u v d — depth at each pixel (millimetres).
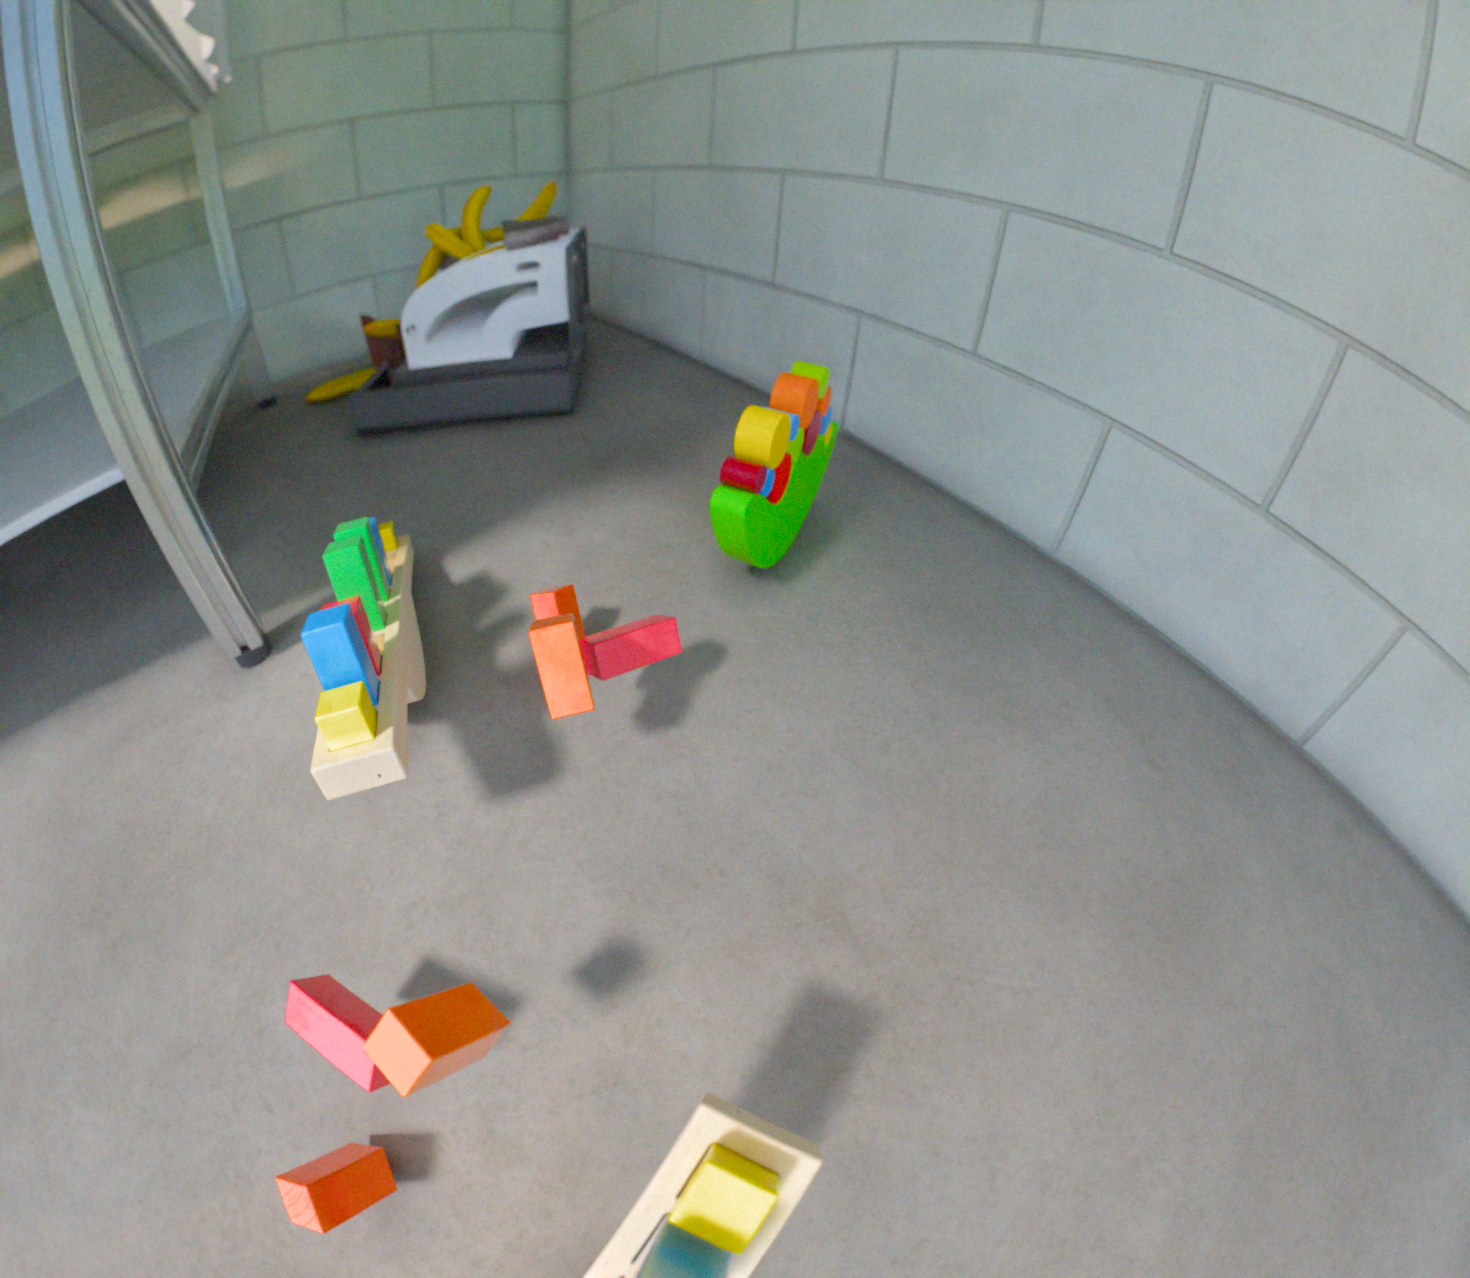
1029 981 311
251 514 678
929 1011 302
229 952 282
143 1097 187
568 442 827
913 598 597
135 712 414
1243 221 318
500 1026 212
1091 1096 247
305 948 298
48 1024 190
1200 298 392
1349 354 290
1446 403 222
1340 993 251
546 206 917
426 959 309
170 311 834
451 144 1007
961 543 682
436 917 331
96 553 607
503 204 1185
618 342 1226
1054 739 464
